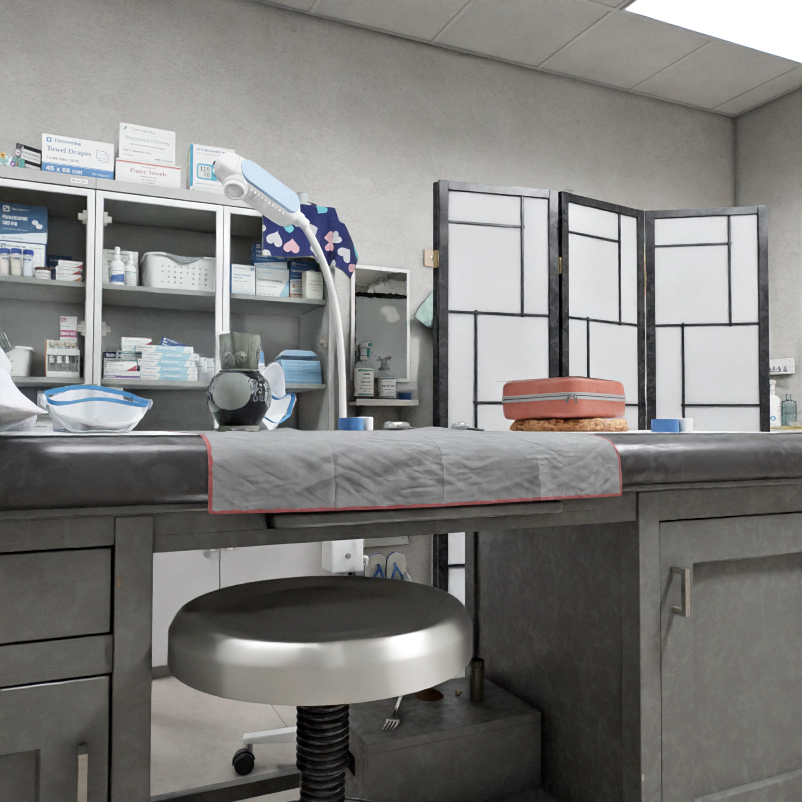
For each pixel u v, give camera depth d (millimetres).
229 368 1170
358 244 3344
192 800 1457
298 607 984
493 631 1657
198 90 3066
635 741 1230
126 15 2956
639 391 2694
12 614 848
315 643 804
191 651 840
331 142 3304
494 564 1657
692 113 4221
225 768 1892
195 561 2579
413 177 3469
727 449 1288
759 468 1310
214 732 2112
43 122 2820
